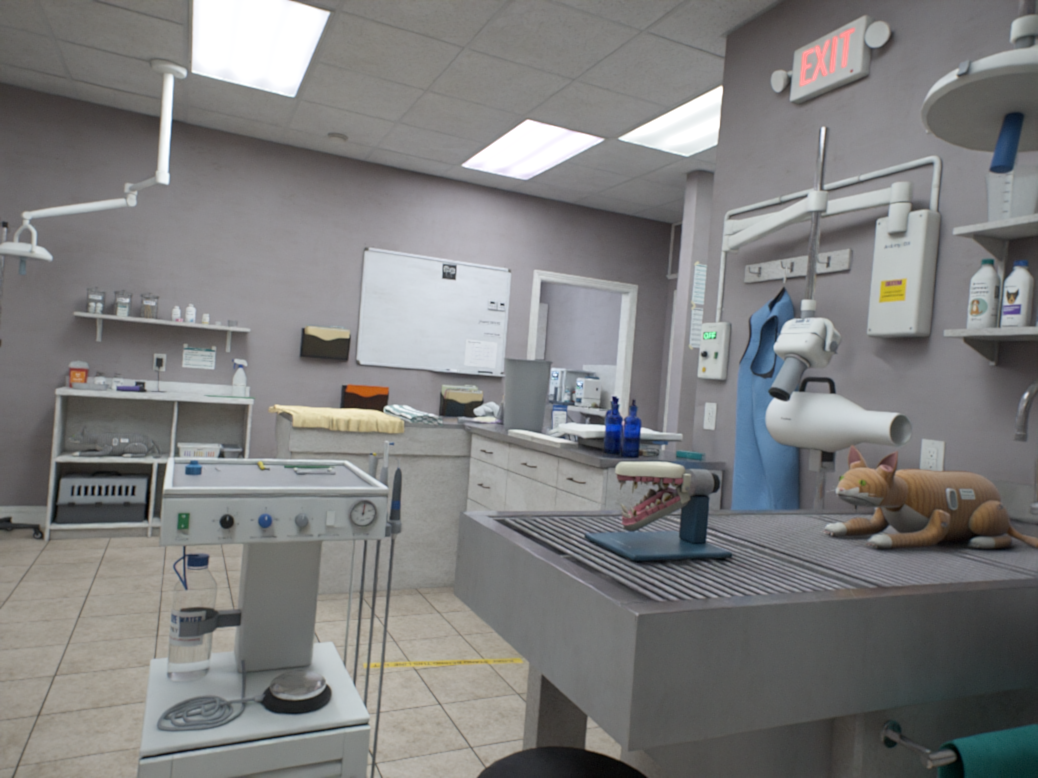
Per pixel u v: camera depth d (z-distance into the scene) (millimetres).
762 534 1471
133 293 4864
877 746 1100
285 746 1350
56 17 3569
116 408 4826
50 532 4429
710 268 3149
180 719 1375
